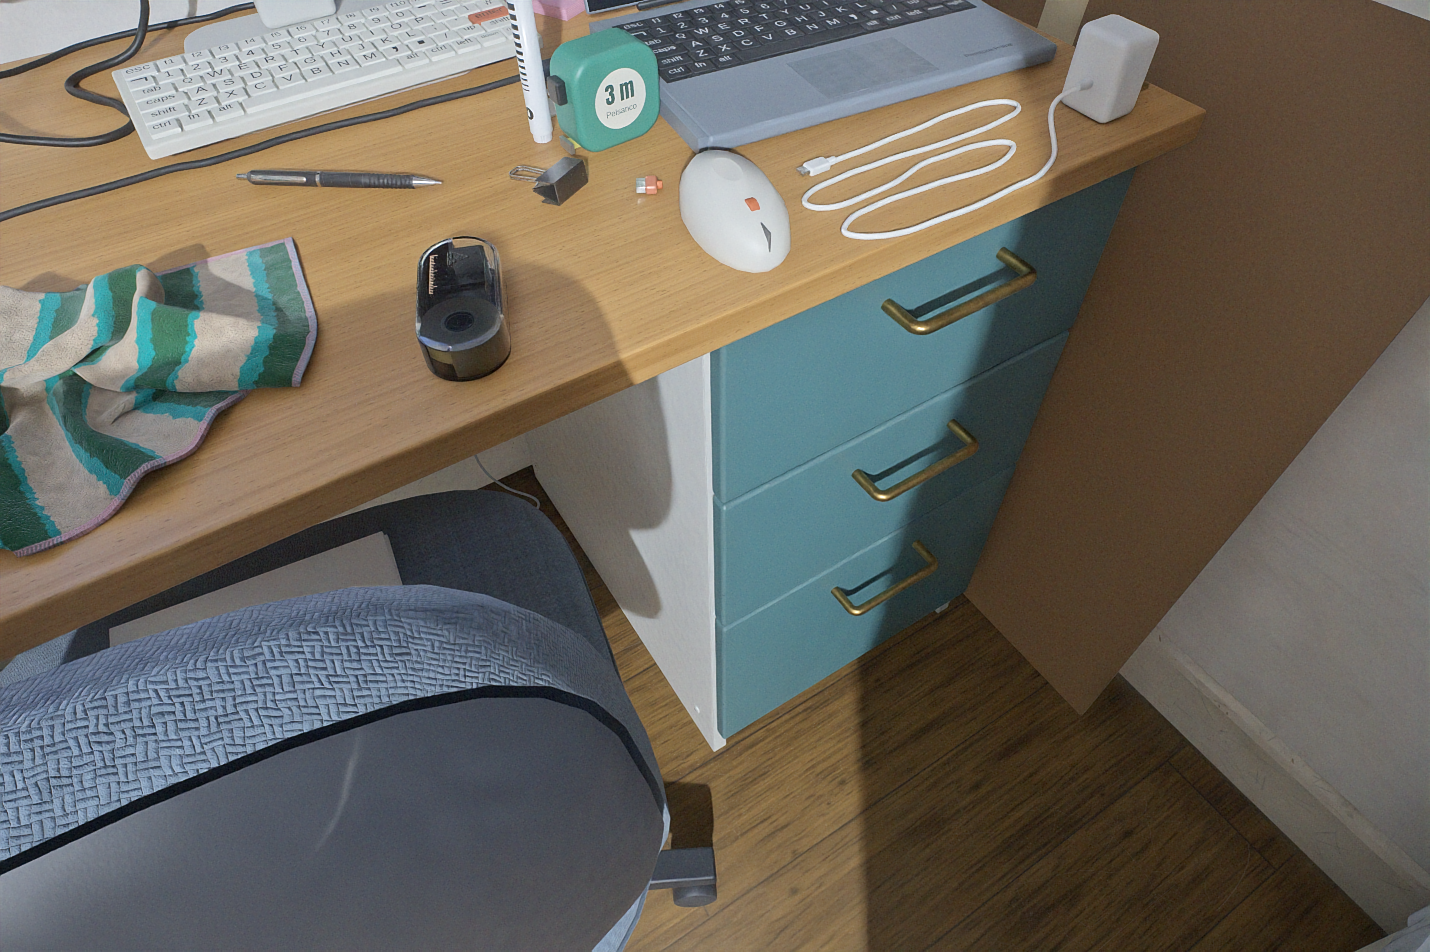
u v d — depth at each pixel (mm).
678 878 899
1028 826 1014
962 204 551
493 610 182
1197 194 743
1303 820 970
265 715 137
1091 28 585
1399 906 905
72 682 134
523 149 604
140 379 436
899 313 590
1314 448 789
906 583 889
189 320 440
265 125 602
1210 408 802
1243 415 777
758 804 1036
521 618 190
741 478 650
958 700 1117
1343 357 690
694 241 530
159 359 442
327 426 434
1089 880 974
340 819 147
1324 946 928
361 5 735
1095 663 1045
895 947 935
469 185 576
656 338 473
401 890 170
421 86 665
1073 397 933
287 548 726
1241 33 671
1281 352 729
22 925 118
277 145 614
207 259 523
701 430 626
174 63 630
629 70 569
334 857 150
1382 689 833
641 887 355
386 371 460
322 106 615
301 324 475
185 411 432
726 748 1082
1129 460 900
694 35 681
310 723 140
